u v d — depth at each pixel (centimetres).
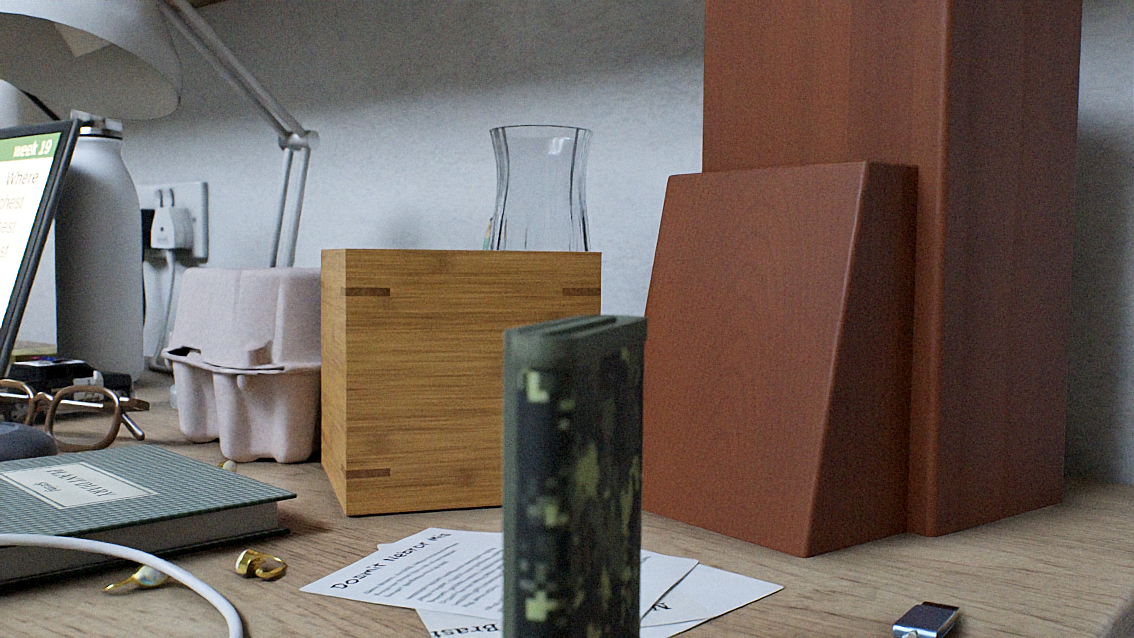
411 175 94.6
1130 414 58.5
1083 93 59.3
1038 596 37.5
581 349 18.5
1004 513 48.8
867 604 36.4
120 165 93.4
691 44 75.4
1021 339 48.9
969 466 46.7
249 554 38.6
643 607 35.2
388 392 47.7
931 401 45.0
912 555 42.5
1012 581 39.2
